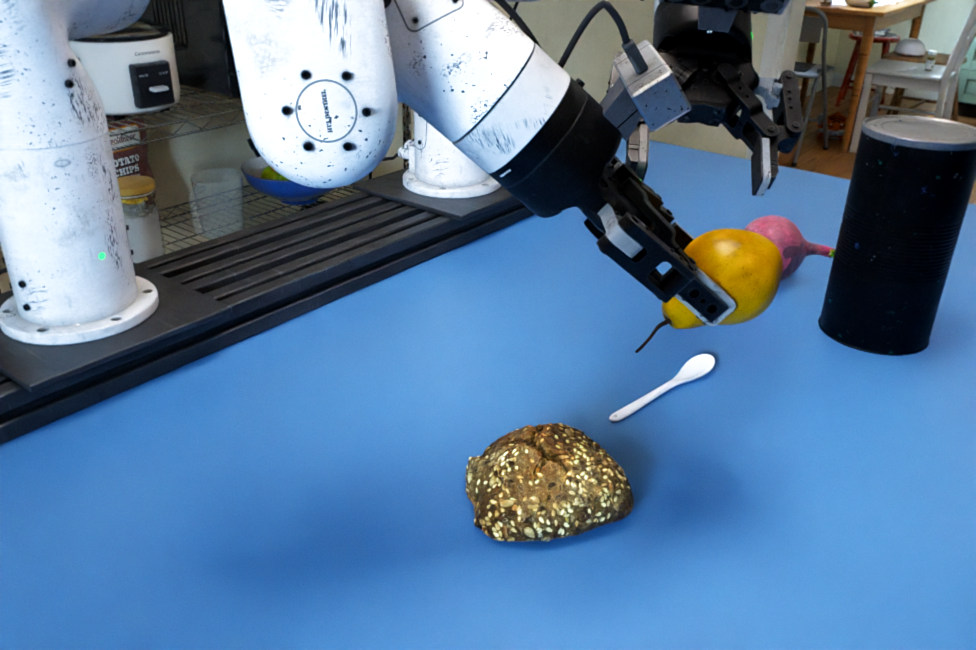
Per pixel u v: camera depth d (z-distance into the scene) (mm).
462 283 919
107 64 1647
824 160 4594
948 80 4372
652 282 491
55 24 603
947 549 556
